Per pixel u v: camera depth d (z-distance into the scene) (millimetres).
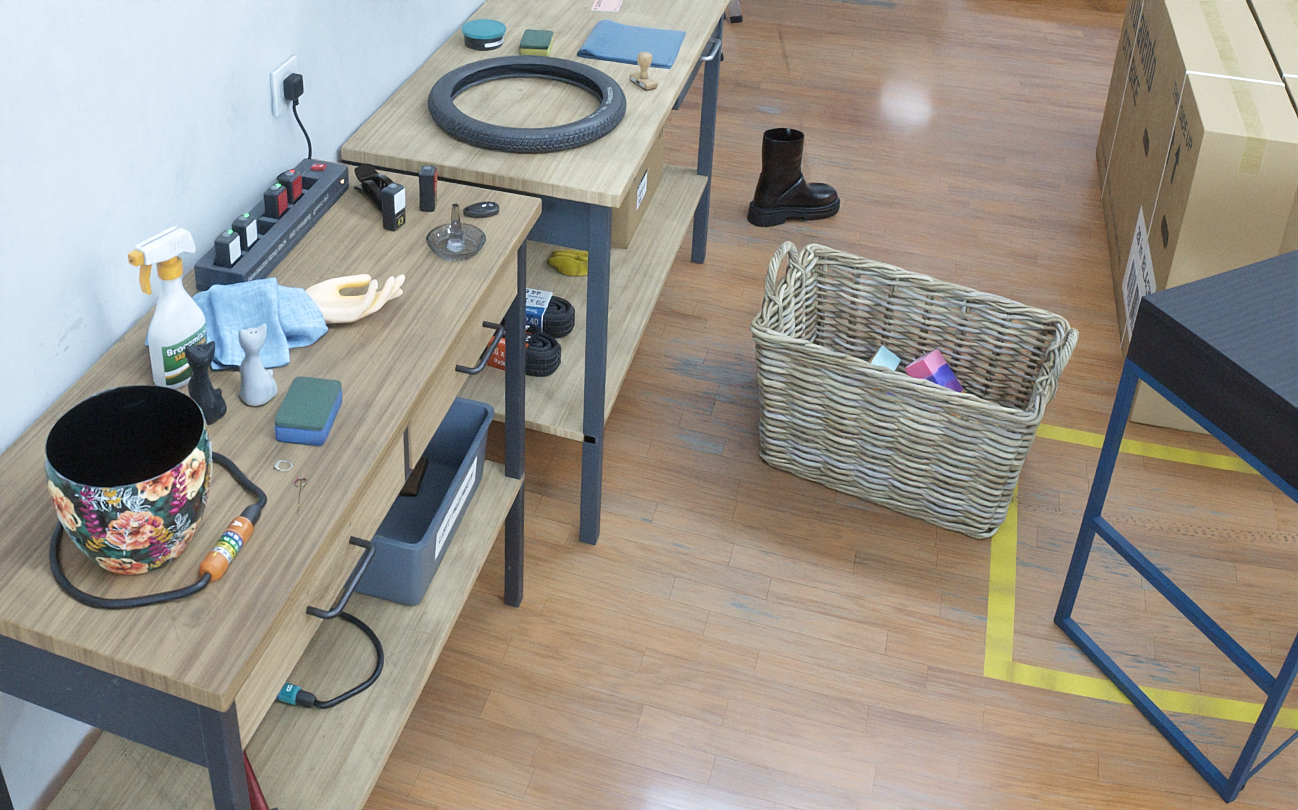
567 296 3025
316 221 2144
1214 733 2201
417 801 2172
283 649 1510
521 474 2425
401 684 2011
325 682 2016
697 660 2434
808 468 2852
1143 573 2237
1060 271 3605
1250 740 2004
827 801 2150
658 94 2701
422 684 2023
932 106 4555
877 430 2704
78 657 1382
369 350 1833
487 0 3205
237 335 1834
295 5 2271
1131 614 2488
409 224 2141
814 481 2866
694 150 4273
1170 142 3038
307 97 2367
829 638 2473
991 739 2244
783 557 2665
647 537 2720
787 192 3804
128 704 1427
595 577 2623
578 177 2382
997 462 2592
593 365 2518
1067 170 4127
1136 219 3336
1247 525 2685
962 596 2558
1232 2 3355
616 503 2810
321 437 1648
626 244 3202
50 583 1452
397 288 1899
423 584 2143
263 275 1991
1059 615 2466
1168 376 2135
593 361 2514
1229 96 2845
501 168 2416
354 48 2532
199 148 2034
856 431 2743
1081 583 2573
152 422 1558
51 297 1732
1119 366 3213
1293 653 1911
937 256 3683
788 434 2850
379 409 1718
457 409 2400
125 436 1559
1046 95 4626
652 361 3256
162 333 1723
